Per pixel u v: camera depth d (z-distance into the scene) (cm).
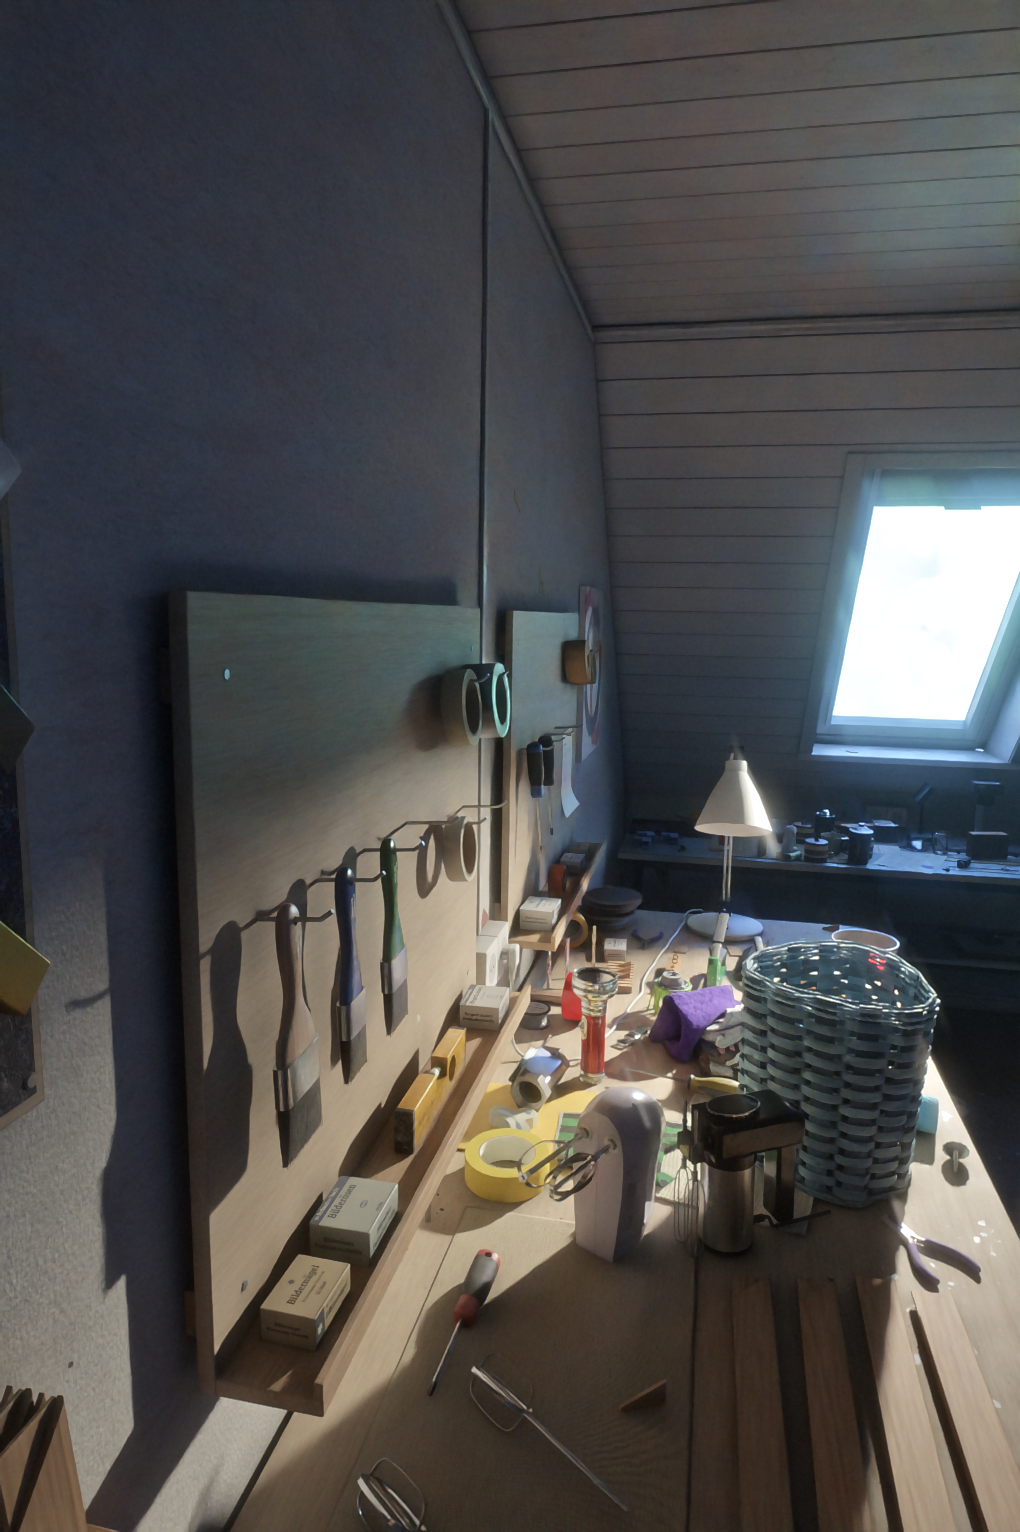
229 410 74.4
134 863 65.0
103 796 61.3
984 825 409.8
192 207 67.8
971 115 151.2
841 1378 96.9
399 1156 104.4
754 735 393.7
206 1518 79.3
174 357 66.6
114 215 59.4
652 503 310.0
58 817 57.1
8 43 50.0
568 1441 90.8
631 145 163.2
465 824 125.7
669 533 318.5
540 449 199.7
